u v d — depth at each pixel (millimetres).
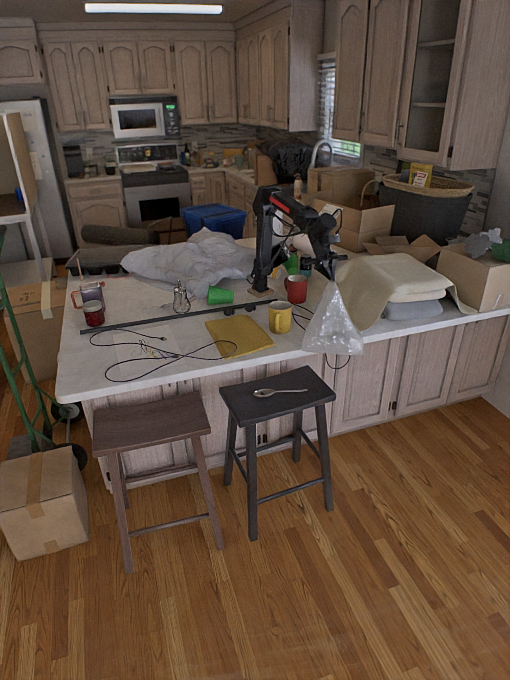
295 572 1738
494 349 2396
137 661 1457
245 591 1673
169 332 1618
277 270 2017
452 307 1760
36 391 2329
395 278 1635
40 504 1679
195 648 1493
